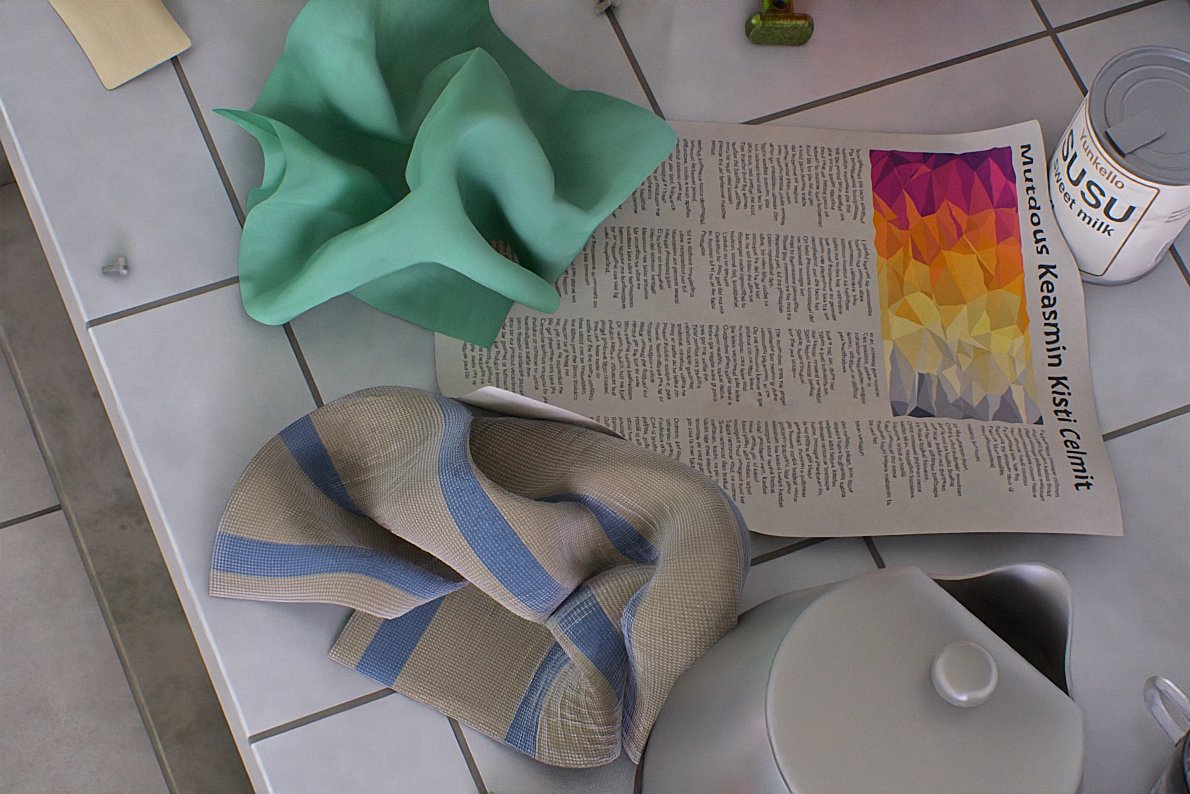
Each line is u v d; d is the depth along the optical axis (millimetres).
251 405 1184
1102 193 1208
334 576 1121
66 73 1240
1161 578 1209
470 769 1128
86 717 1963
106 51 1243
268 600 1142
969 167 1282
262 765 1117
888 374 1232
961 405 1227
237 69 1253
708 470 1194
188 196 1222
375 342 1205
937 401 1226
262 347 1196
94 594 2003
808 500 1191
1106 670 1187
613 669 1111
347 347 1202
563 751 1118
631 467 1125
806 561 1189
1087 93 1214
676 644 1093
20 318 2044
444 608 1154
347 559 1120
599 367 1214
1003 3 1328
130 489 1998
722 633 1095
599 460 1131
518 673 1145
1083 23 1330
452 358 1205
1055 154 1243
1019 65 1314
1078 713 1021
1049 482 1199
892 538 1199
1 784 1934
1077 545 1210
